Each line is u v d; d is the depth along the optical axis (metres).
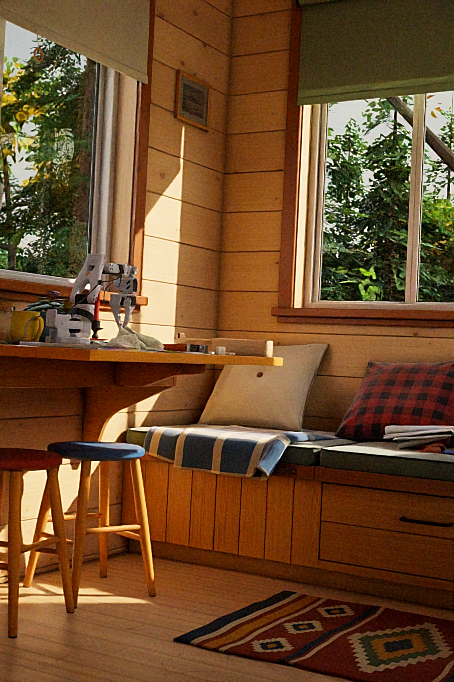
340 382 3.821
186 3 3.835
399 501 3.033
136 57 3.506
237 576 3.303
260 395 3.740
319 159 4.024
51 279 3.329
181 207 3.852
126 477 3.565
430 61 3.649
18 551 2.533
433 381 3.473
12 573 2.517
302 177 3.961
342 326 3.826
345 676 2.299
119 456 2.891
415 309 3.766
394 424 3.395
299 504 3.207
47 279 3.310
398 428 3.232
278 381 3.750
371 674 2.322
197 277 3.972
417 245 3.795
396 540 3.033
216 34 4.036
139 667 2.311
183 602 2.928
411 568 3.006
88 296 2.479
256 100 4.062
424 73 3.659
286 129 3.964
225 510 3.348
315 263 4.014
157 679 2.233
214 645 2.489
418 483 2.984
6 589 2.981
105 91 3.607
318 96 3.873
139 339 2.740
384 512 3.057
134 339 2.640
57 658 2.349
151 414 3.722
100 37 3.325
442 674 2.354
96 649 2.433
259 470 3.210
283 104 3.997
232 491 3.337
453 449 3.290
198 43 3.919
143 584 3.128
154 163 3.683
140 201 3.583
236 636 2.587
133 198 3.567
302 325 3.915
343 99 3.817
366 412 3.481
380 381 3.573
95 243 3.593
